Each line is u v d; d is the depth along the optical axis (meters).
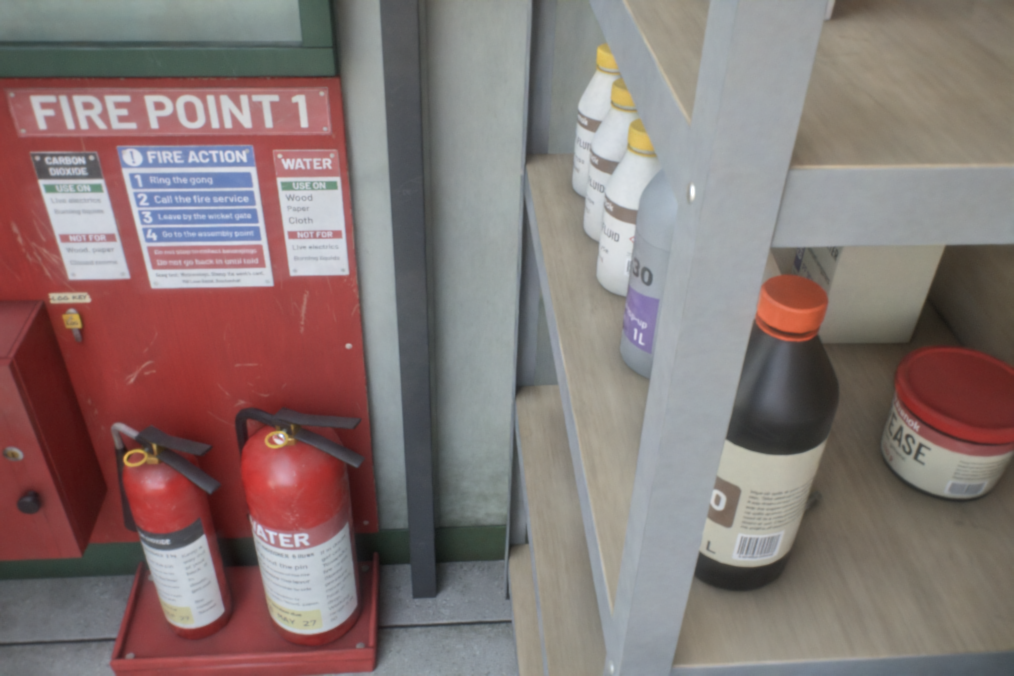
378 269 1.383
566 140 1.277
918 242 0.423
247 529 1.682
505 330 1.470
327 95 1.193
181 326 1.399
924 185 0.404
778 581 0.678
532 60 1.139
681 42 0.510
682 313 0.436
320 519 1.415
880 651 0.633
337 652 1.563
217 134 1.214
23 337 1.282
